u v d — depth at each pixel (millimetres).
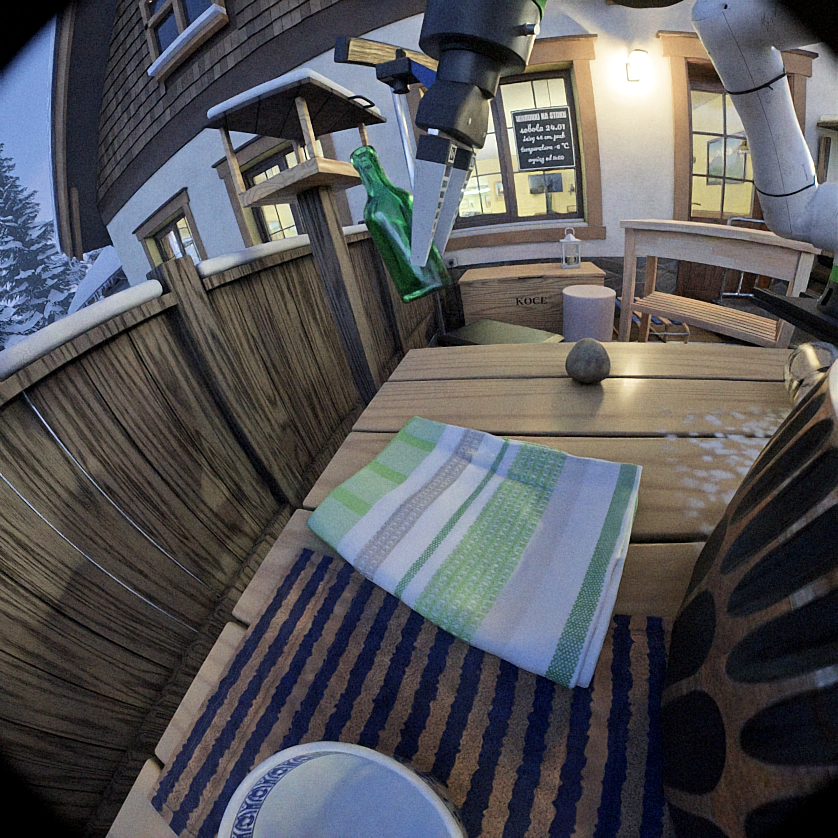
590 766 85
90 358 401
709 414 261
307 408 1073
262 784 61
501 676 133
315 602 188
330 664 151
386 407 395
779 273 661
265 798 61
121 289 8669
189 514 617
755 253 706
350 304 791
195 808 73
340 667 149
